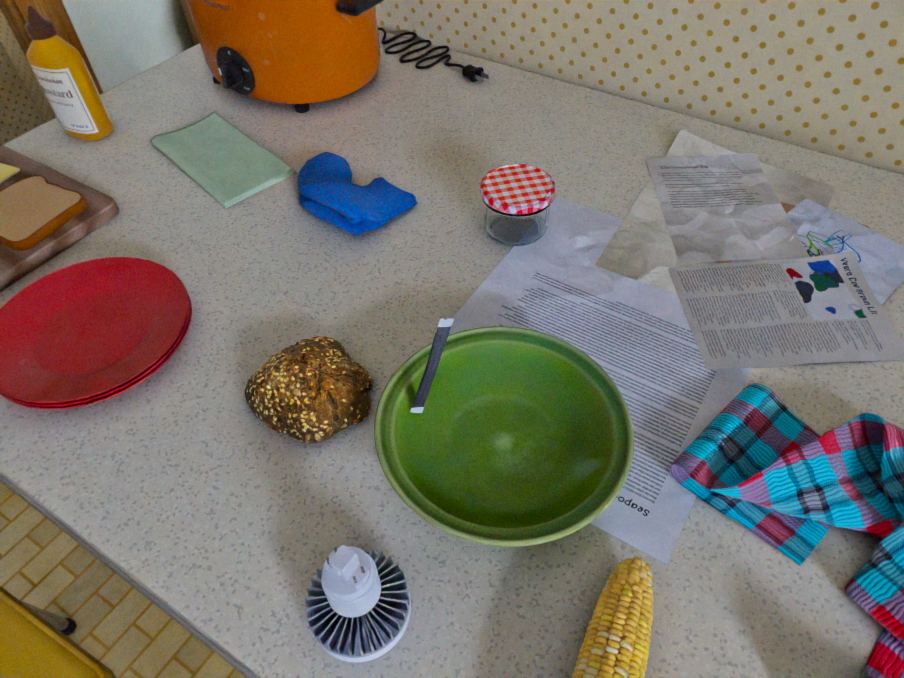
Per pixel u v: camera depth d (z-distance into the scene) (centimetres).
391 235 78.3
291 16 86.6
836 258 73.0
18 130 216.5
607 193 83.2
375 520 54.2
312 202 79.8
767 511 53.8
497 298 71.0
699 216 79.6
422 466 54.6
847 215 79.6
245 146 90.4
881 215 79.5
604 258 74.9
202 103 99.6
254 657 47.3
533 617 48.8
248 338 67.7
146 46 243.0
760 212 79.5
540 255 75.5
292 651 47.5
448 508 51.1
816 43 83.3
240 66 93.8
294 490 56.1
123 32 233.4
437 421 58.4
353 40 93.1
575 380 59.3
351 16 90.8
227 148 90.6
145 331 66.7
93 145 92.3
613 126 93.6
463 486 54.2
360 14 87.5
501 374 61.4
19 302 68.1
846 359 64.4
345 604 43.2
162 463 58.0
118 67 237.0
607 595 46.8
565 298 70.8
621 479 51.3
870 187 83.2
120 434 60.1
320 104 98.9
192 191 84.8
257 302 71.2
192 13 94.4
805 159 87.5
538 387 60.5
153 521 54.4
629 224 78.9
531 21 102.4
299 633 48.3
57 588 126.3
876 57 80.8
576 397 58.8
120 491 56.3
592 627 45.2
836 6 79.6
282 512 54.8
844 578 50.4
